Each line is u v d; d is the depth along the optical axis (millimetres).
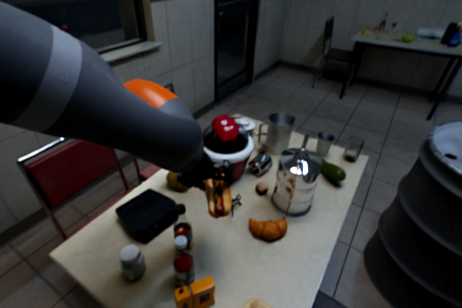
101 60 358
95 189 2106
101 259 819
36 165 1046
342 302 1452
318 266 811
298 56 4210
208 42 2700
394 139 2743
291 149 941
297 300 731
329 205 1009
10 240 1720
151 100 441
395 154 2536
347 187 1088
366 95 3591
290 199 913
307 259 829
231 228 919
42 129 337
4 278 1535
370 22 3481
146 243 866
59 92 310
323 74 4133
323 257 835
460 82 3288
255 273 791
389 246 1391
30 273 1558
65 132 351
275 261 822
